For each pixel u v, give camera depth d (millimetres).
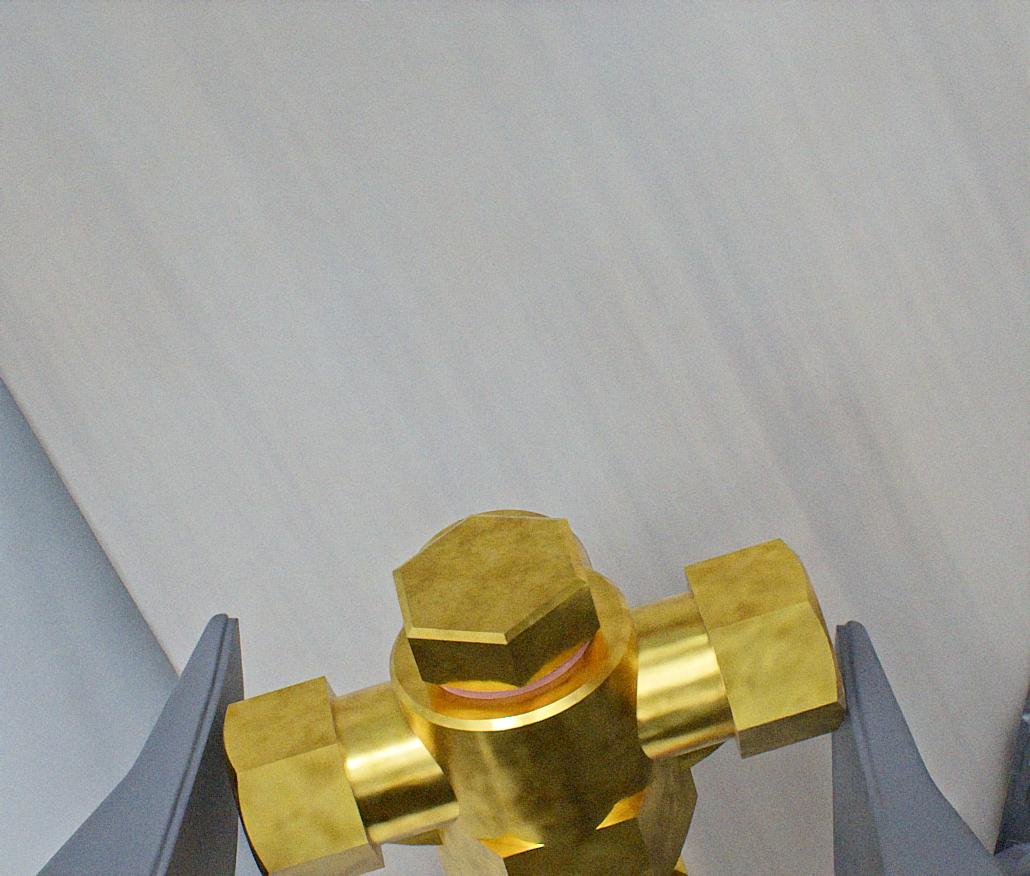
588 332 329
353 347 341
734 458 332
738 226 315
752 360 324
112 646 387
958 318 312
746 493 334
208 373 351
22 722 365
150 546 369
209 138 332
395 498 351
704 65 306
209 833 275
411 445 346
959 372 316
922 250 309
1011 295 309
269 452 354
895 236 310
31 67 335
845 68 301
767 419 327
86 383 358
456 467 346
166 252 343
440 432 344
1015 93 296
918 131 302
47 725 369
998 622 332
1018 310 309
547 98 315
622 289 325
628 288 324
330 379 345
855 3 297
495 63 314
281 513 359
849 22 298
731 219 315
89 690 379
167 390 354
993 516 324
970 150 301
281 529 360
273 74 325
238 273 341
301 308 341
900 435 323
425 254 331
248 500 359
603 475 339
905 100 301
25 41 333
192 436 357
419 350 338
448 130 321
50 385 360
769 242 315
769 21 301
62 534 383
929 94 299
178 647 377
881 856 255
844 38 299
